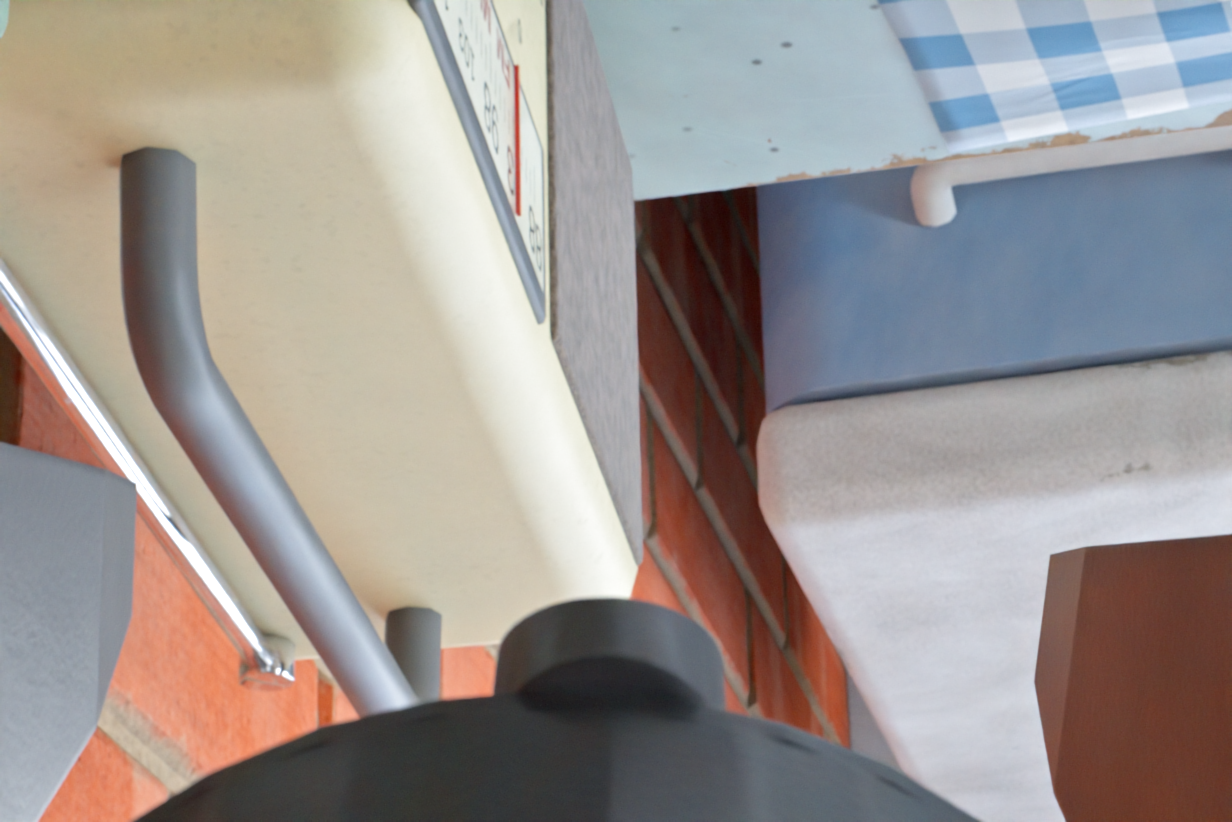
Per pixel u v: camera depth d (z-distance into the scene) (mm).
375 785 119
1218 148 1231
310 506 614
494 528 630
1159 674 201
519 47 579
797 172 777
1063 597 225
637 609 134
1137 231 1243
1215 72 745
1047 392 1218
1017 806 1547
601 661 128
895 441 1218
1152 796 202
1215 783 191
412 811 116
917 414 1221
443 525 627
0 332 683
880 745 1836
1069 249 1244
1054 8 710
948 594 1293
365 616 593
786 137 761
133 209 488
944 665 1366
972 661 1364
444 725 124
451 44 499
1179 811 197
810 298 1252
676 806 118
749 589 1580
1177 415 1206
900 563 1260
